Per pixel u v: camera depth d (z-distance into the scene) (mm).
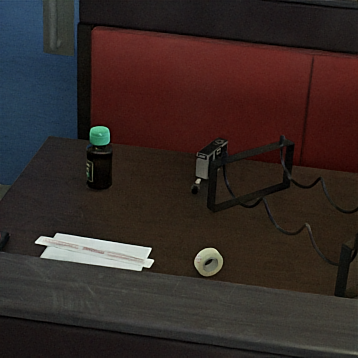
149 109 2674
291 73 2570
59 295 1128
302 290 1763
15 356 1140
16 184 2068
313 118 2622
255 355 1093
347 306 1153
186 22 2580
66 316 1100
